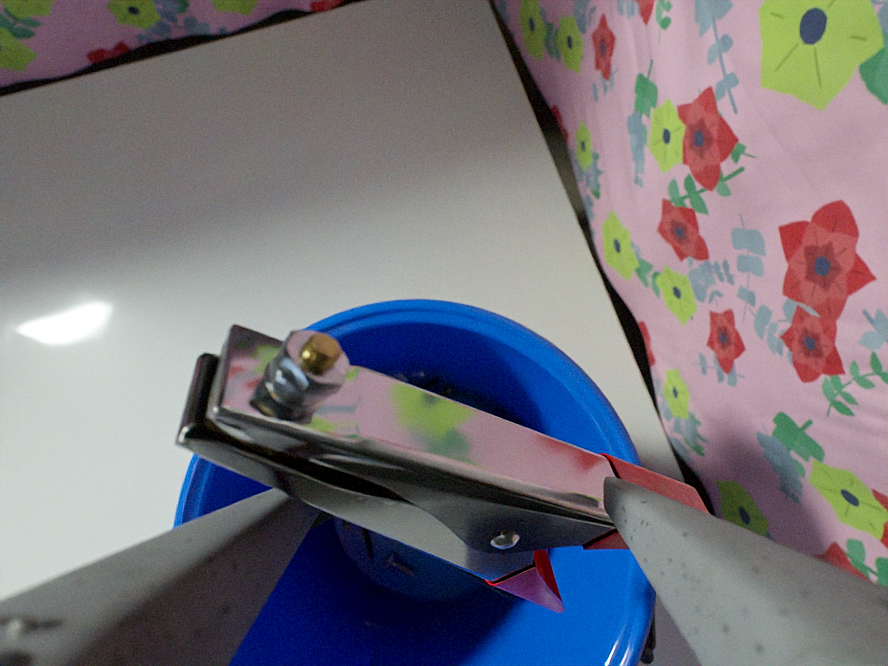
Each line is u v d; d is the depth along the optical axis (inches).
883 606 2.96
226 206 24.31
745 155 13.07
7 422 22.23
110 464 21.79
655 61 15.57
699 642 3.78
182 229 24.08
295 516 5.28
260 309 23.19
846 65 9.94
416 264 23.57
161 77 25.87
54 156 24.98
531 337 12.01
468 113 25.24
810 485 14.80
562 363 11.88
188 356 22.76
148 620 2.93
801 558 3.66
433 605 19.75
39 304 23.37
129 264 23.74
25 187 24.64
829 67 10.24
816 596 3.07
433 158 24.73
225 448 4.38
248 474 4.70
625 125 18.33
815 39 10.29
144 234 24.05
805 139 11.39
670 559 4.28
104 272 23.67
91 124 25.34
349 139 25.01
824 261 11.95
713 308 16.83
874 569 13.47
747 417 15.92
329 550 19.48
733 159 13.48
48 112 25.50
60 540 21.17
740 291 15.26
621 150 19.08
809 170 11.65
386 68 25.85
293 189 24.47
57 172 24.79
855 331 11.37
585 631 12.08
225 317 23.13
